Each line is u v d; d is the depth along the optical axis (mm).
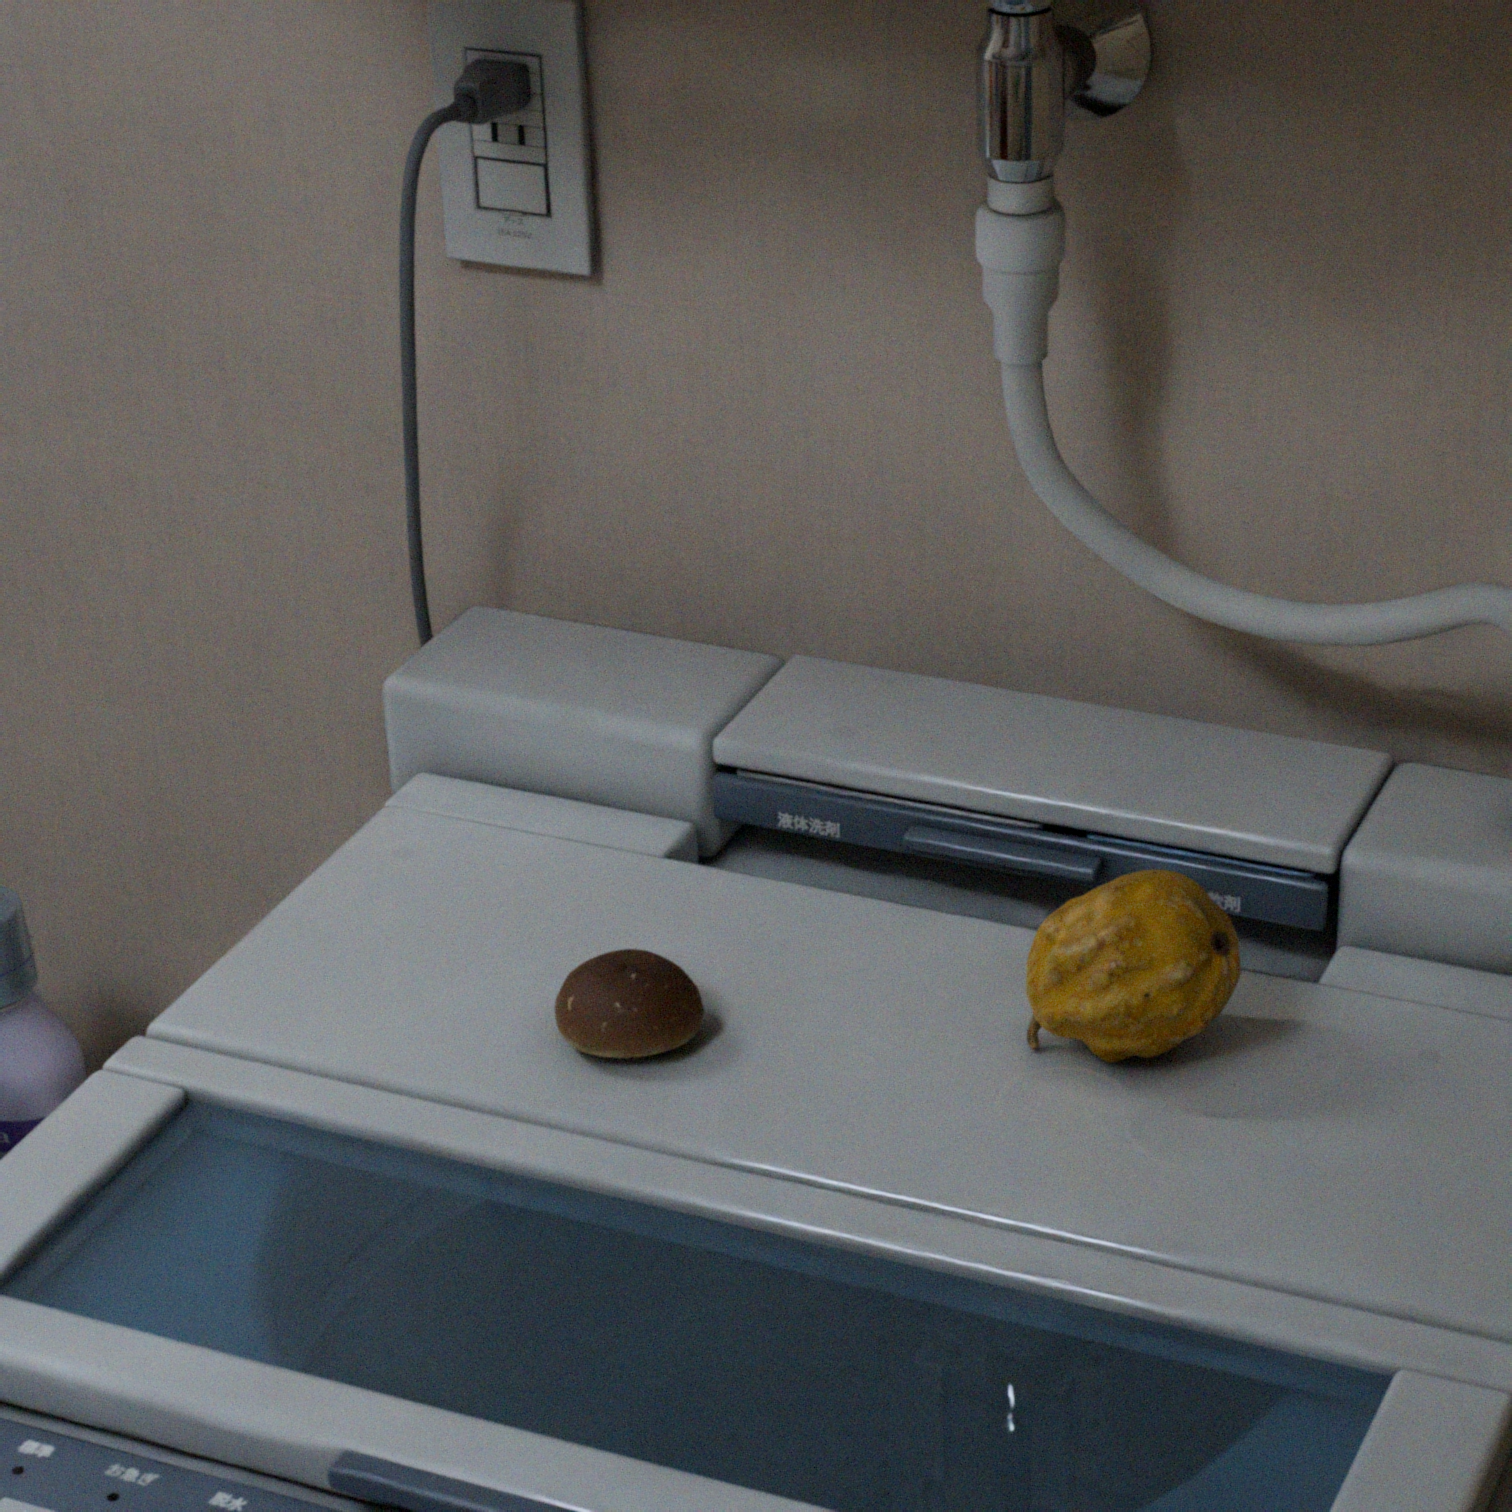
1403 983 1409
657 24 1540
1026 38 1389
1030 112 1398
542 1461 1178
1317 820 1447
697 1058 1380
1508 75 1403
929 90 1503
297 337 1685
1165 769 1487
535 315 1628
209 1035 1407
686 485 1635
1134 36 1447
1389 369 1475
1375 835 1435
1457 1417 1181
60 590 1810
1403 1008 1393
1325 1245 1264
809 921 1464
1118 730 1518
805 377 1586
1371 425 1489
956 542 1592
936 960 1435
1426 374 1470
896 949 1443
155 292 1707
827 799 1507
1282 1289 1250
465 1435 1191
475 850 1523
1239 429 1514
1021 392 1459
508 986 1429
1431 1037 1375
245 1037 1404
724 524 1636
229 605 1771
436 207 1624
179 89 1652
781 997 1415
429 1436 1191
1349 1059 1364
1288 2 1425
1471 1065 1358
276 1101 1365
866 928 1458
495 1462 1178
